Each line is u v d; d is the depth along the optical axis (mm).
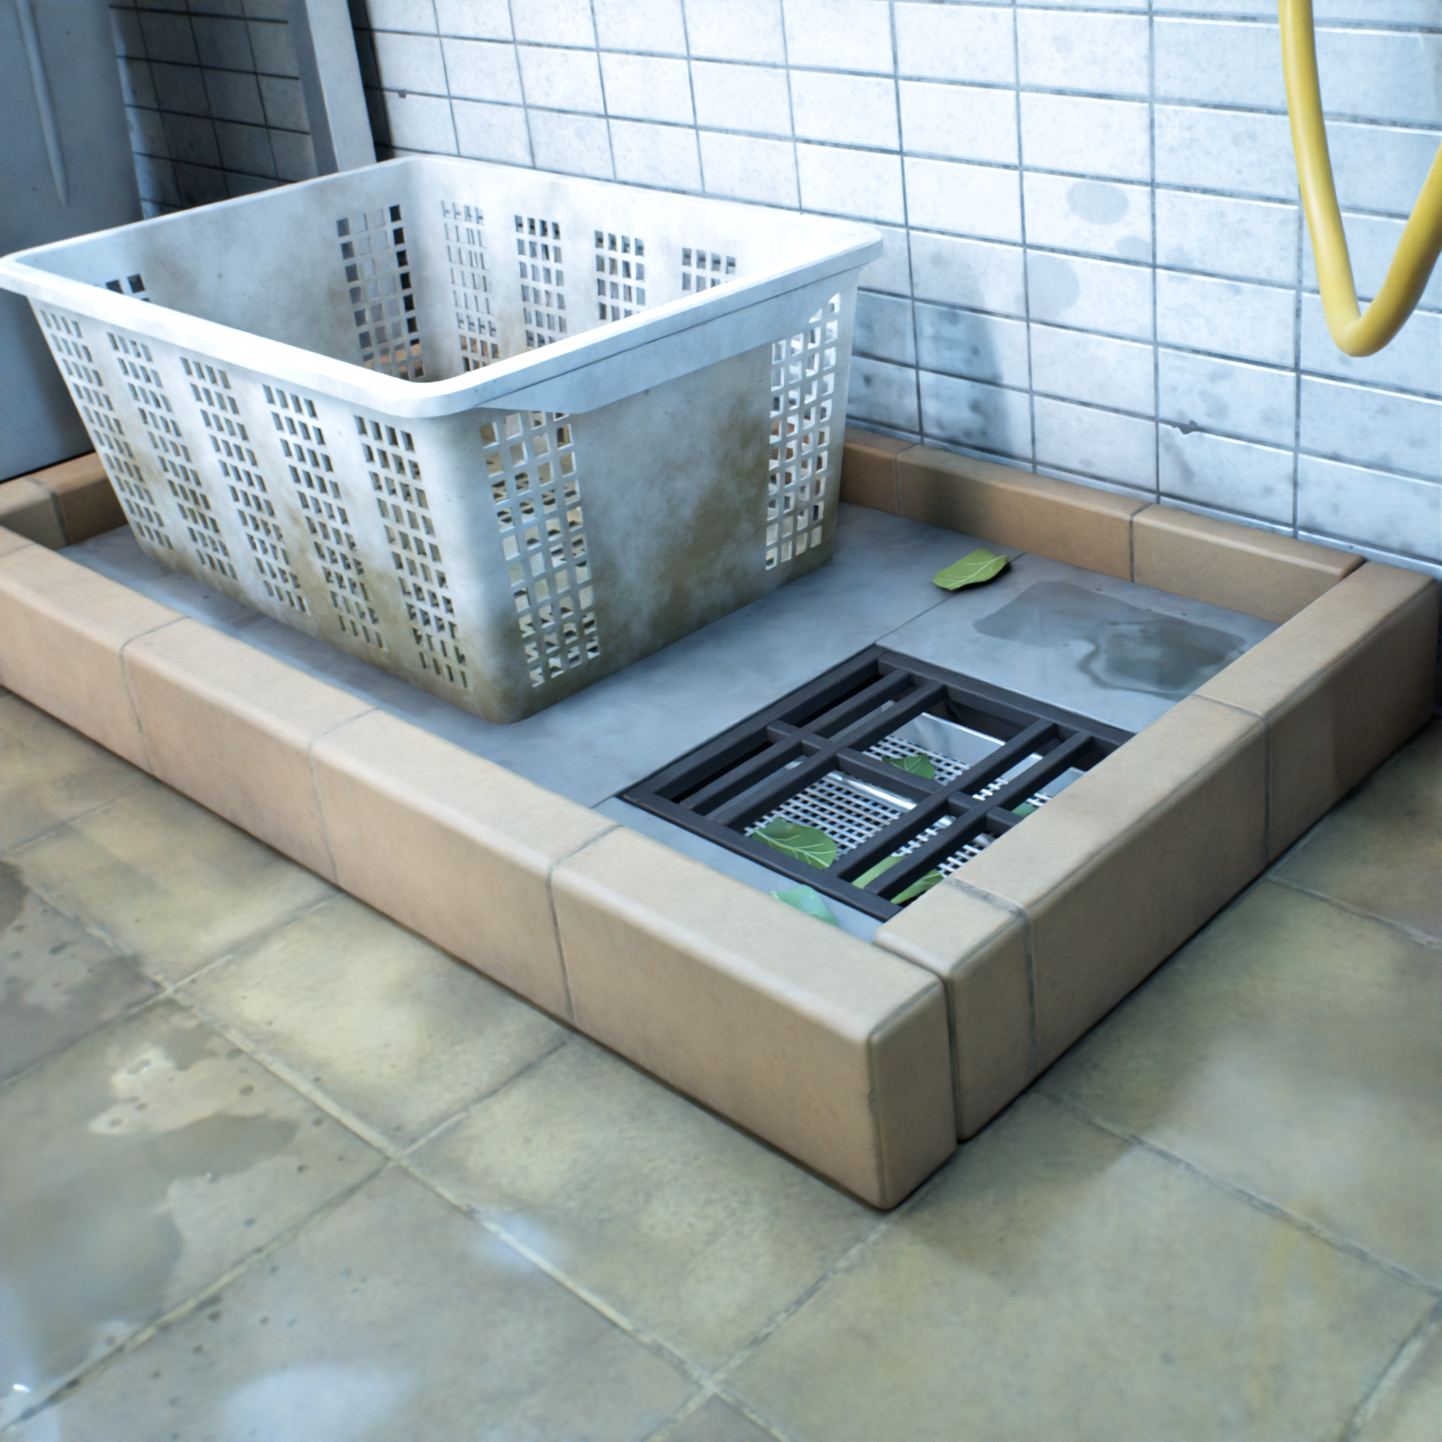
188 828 1072
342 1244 766
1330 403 1073
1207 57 1046
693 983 792
